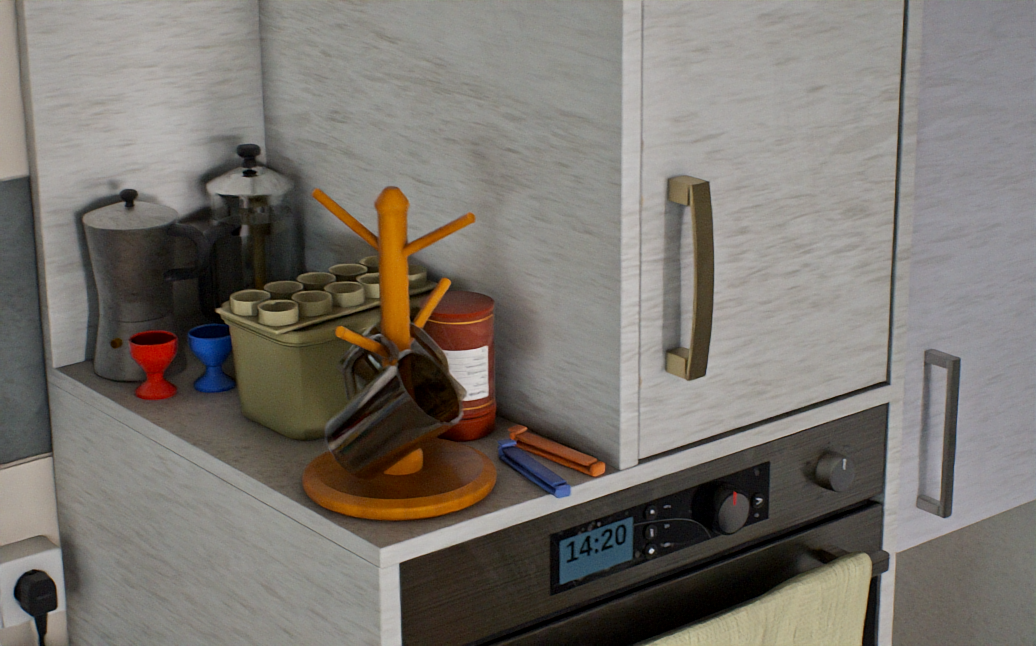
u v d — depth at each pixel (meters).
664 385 2.013
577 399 2.029
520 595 1.965
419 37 2.104
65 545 2.342
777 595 2.093
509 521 1.929
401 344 1.921
